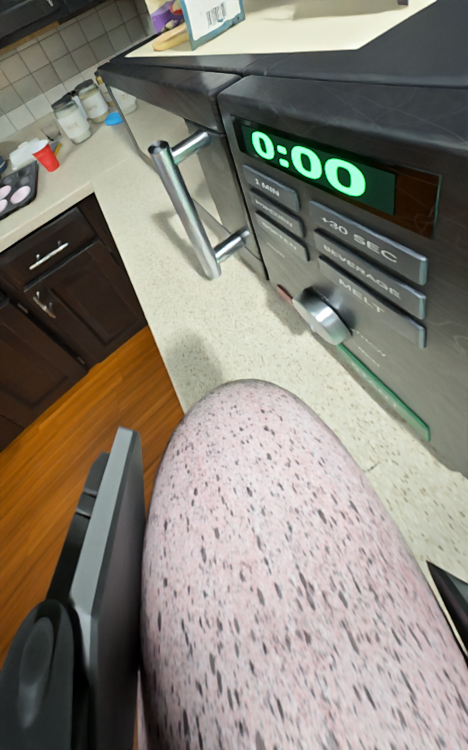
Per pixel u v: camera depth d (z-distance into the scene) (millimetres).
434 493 198
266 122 146
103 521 63
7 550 862
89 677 51
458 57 109
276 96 142
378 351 181
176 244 407
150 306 346
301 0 270
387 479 204
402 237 114
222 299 317
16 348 810
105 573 57
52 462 935
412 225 107
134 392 964
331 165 122
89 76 1220
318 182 135
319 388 238
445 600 63
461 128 86
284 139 139
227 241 296
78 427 966
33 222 668
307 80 143
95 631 52
